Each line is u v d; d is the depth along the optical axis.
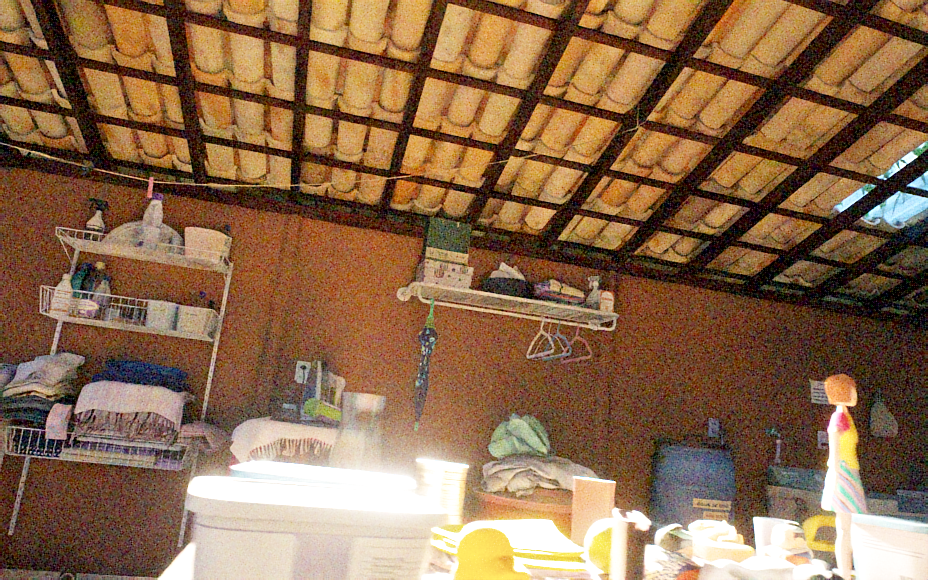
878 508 3.255
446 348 3.436
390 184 3.268
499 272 3.379
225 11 2.492
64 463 2.875
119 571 2.851
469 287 3.287
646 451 3.621
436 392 3.377
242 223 3.284
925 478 4.091
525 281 3.300
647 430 3.647
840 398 0.810
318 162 3.252
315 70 2.740
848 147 2.900
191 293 3.156
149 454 2.737
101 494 2.890
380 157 3.246
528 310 3.530
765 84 2.690
